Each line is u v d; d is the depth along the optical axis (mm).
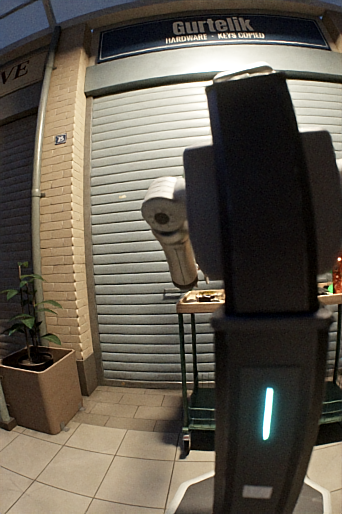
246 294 312
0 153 2005
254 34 1617
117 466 923
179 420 1315
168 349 1738
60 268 1660
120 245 1804
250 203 311
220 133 325
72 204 1667
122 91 1849
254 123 307
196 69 1672
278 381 277
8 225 1963
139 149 1799
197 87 1751
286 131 291
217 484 316
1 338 1960
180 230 601
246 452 287
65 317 1651
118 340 1793
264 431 280
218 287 1698
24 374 1149
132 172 1806
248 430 288
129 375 1776
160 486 794
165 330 1744
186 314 1729
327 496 408
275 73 292
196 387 1341
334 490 567
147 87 1806
